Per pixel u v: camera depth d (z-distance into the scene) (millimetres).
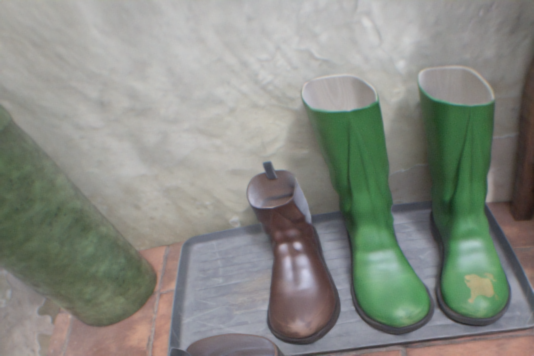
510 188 686
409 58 401
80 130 472
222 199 700
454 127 401
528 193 616
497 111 489
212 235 774
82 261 574
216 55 385
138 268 700
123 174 596
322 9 346
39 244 492
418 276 651
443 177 515
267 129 542
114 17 347
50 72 388
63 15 348
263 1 338
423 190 702
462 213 550
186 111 479
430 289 654
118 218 712
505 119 505
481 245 583
